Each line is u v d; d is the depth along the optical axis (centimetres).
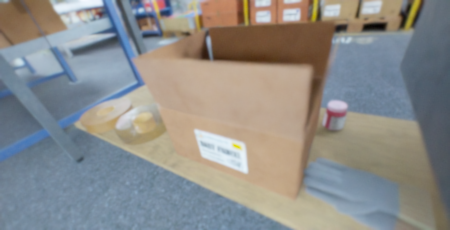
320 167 48.1
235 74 31.8
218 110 40.8
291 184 42.6
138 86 141.0
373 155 53.0
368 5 206.2
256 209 46.2
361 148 55.6
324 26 48.4
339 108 58.4
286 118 32.6
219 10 294.4
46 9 95.1
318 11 299.6
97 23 113.7
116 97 128.5
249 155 44.6
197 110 44.9
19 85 73.8
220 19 301.8
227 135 44.7
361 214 39.1
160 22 365.1
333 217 41.2
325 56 51.5
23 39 90.4
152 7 356.0
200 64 34.4
